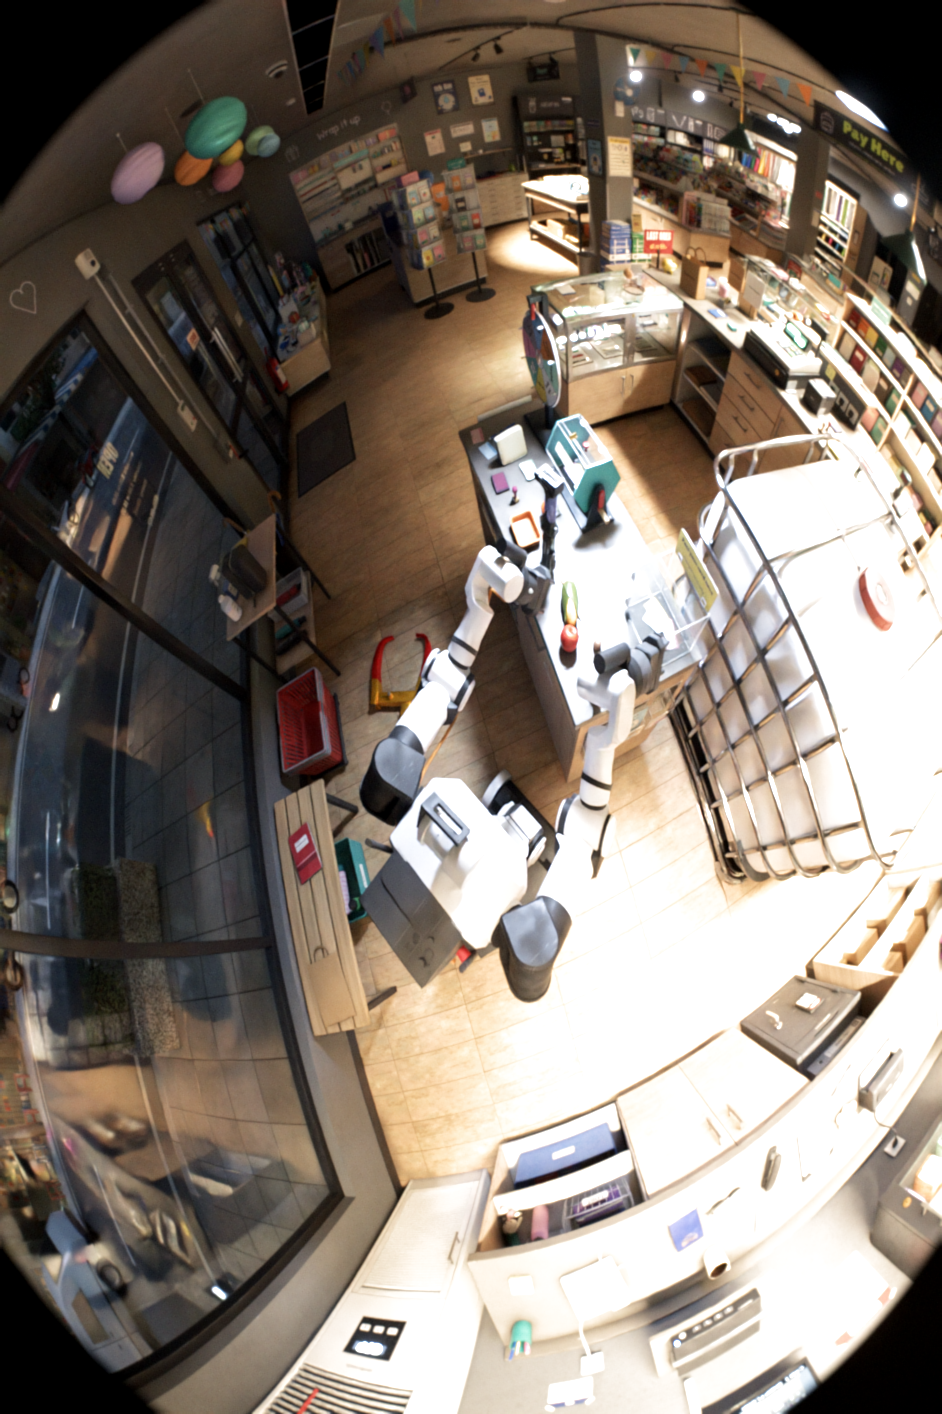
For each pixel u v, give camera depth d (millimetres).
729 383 1747
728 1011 1481
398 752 790
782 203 2017
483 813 754
